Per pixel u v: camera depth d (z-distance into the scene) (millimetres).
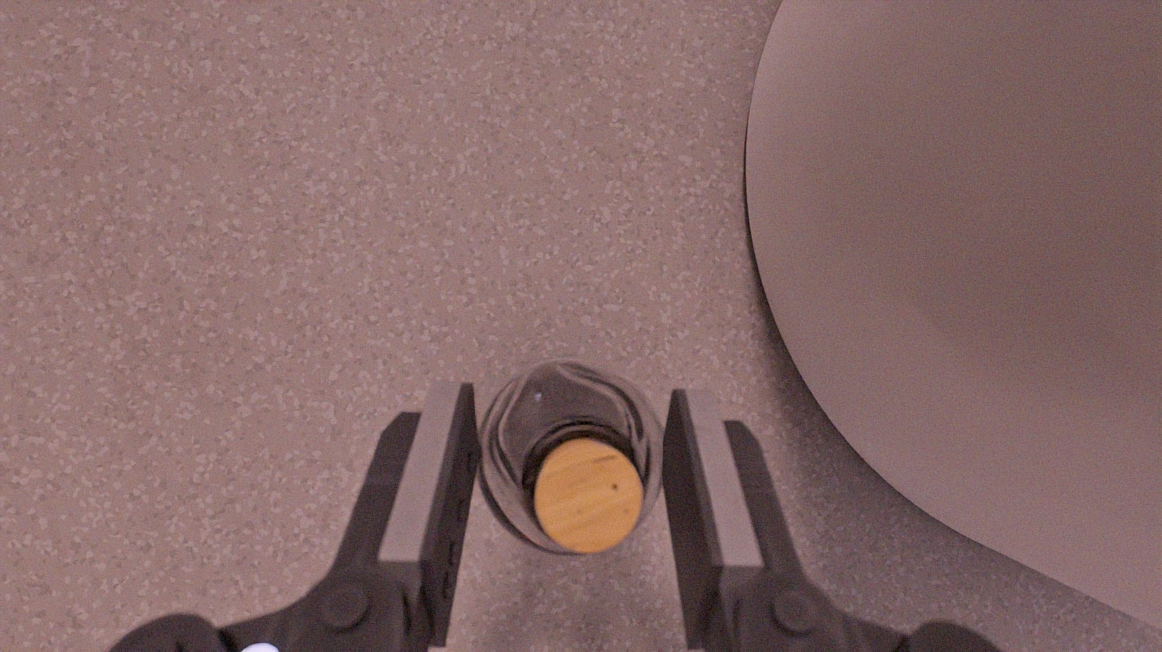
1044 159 78
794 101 151
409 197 185
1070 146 74
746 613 71
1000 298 93
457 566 96
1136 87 64
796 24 157
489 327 185
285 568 176
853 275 133
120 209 177
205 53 181
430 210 185
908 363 126
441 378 183
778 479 191
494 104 188
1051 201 78
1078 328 81
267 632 71
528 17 191
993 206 88
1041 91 76
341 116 184
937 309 109
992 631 195
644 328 189
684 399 103
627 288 189
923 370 122
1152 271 69
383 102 185
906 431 144
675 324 190
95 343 174
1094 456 90
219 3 182
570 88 191
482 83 188
